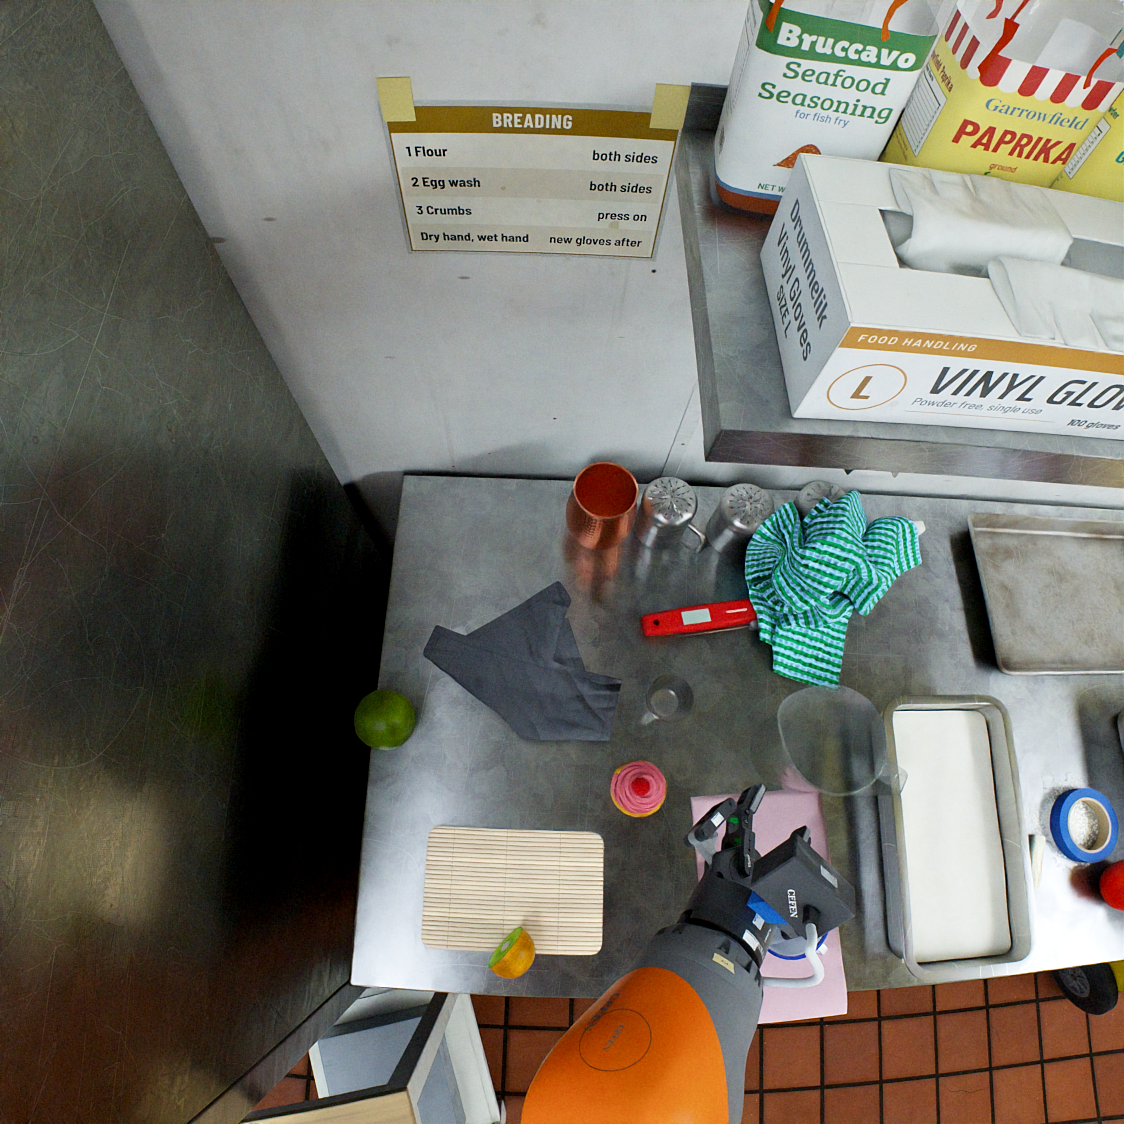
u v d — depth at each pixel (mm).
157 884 451
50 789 341
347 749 975
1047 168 327
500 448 883
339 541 909
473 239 550
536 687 798
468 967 685
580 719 782
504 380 742
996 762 728
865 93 311
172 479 473
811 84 313
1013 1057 1337
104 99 346
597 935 696
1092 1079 1306
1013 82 285
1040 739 778
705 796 756
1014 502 955
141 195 400
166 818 468
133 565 427
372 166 484
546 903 709
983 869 688
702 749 778
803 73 308
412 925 701
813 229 309
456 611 843
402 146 465
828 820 745
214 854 545
